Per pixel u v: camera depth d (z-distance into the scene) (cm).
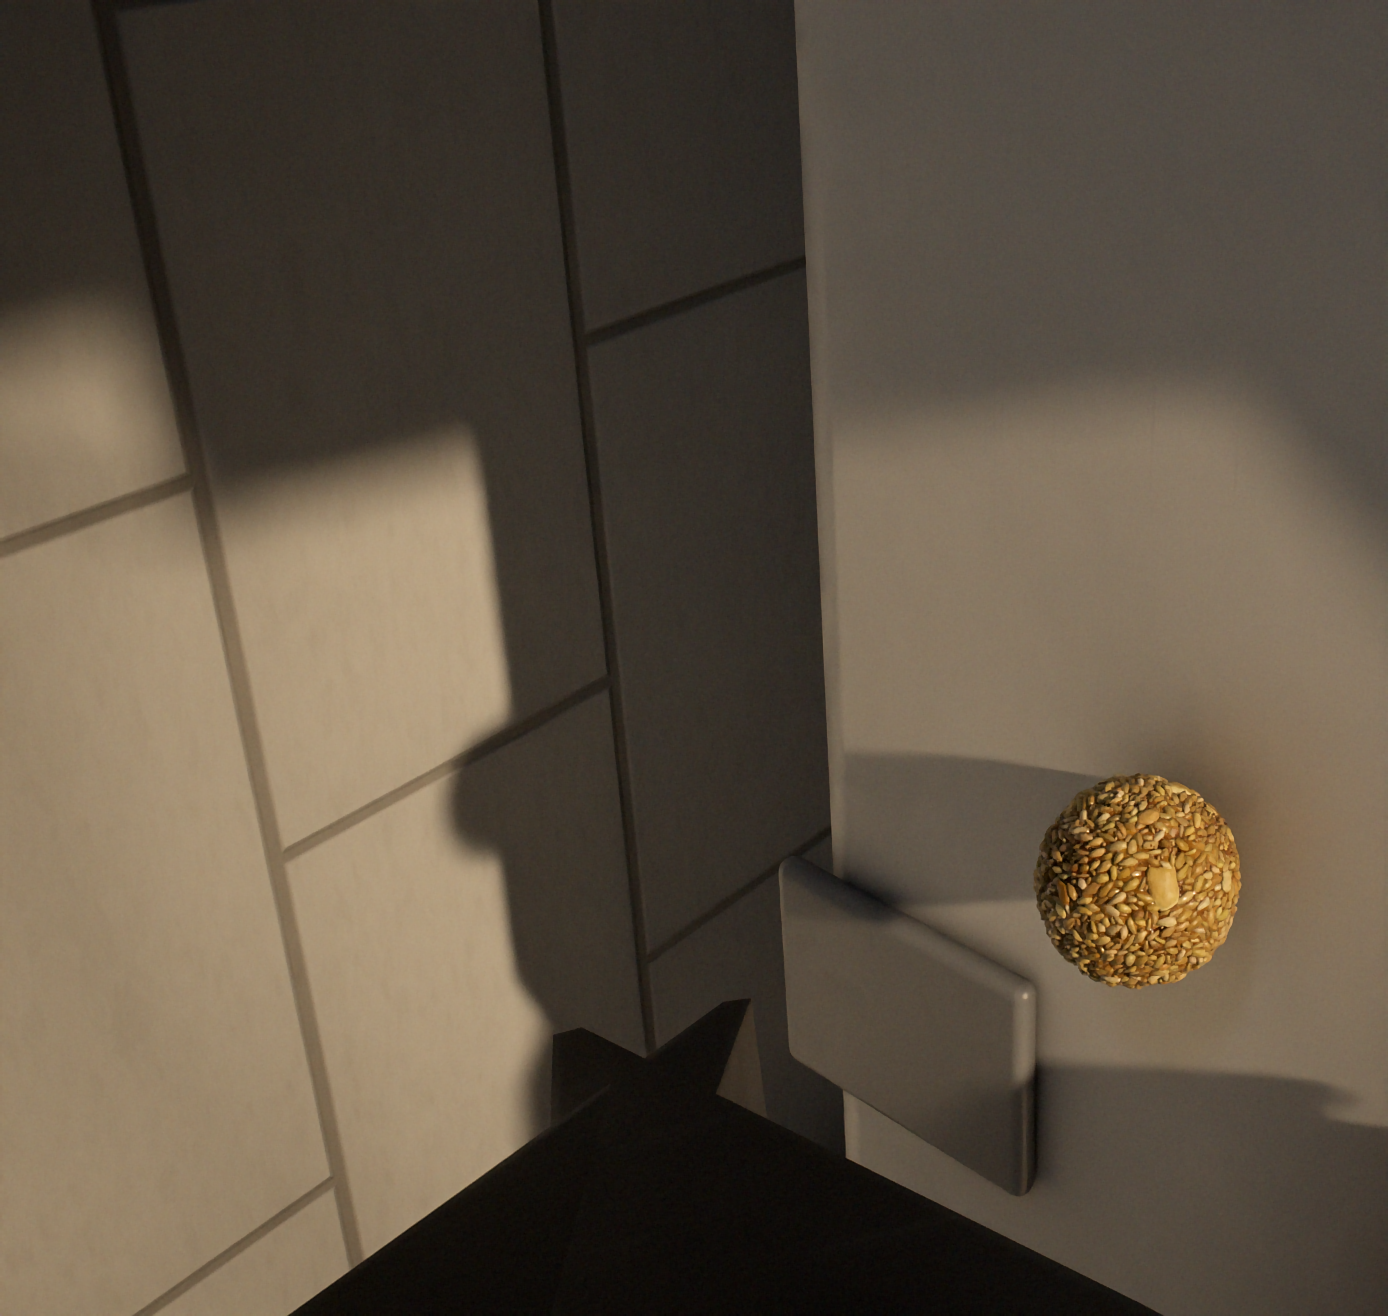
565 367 44.7
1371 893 27.2
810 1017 36.4
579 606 47.2
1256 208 24.5
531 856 48.1
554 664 47.0
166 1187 41.3
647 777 51.1
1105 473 27.7
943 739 32.1
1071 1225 34.4
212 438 37.4
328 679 41.3
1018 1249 5.7
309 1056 43.7
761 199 48.9
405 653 43.0
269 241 37.3
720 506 50.7
